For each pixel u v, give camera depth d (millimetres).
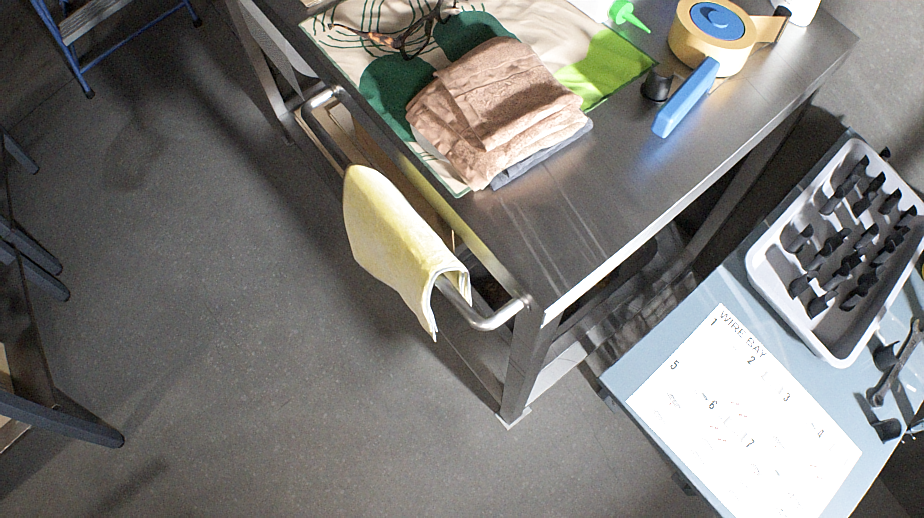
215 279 1491
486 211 542
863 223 690
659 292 1328
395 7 683
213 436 1290
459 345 1261
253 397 1340
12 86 1952
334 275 1495
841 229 639
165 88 1848
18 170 1709
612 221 536
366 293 1470
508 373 898
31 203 1632
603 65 631
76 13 1761
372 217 566
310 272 1499
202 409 1321
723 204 1142
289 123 1564
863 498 1173
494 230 532
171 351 1392
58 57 2007
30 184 1673
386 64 634
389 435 1301
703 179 558
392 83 619
